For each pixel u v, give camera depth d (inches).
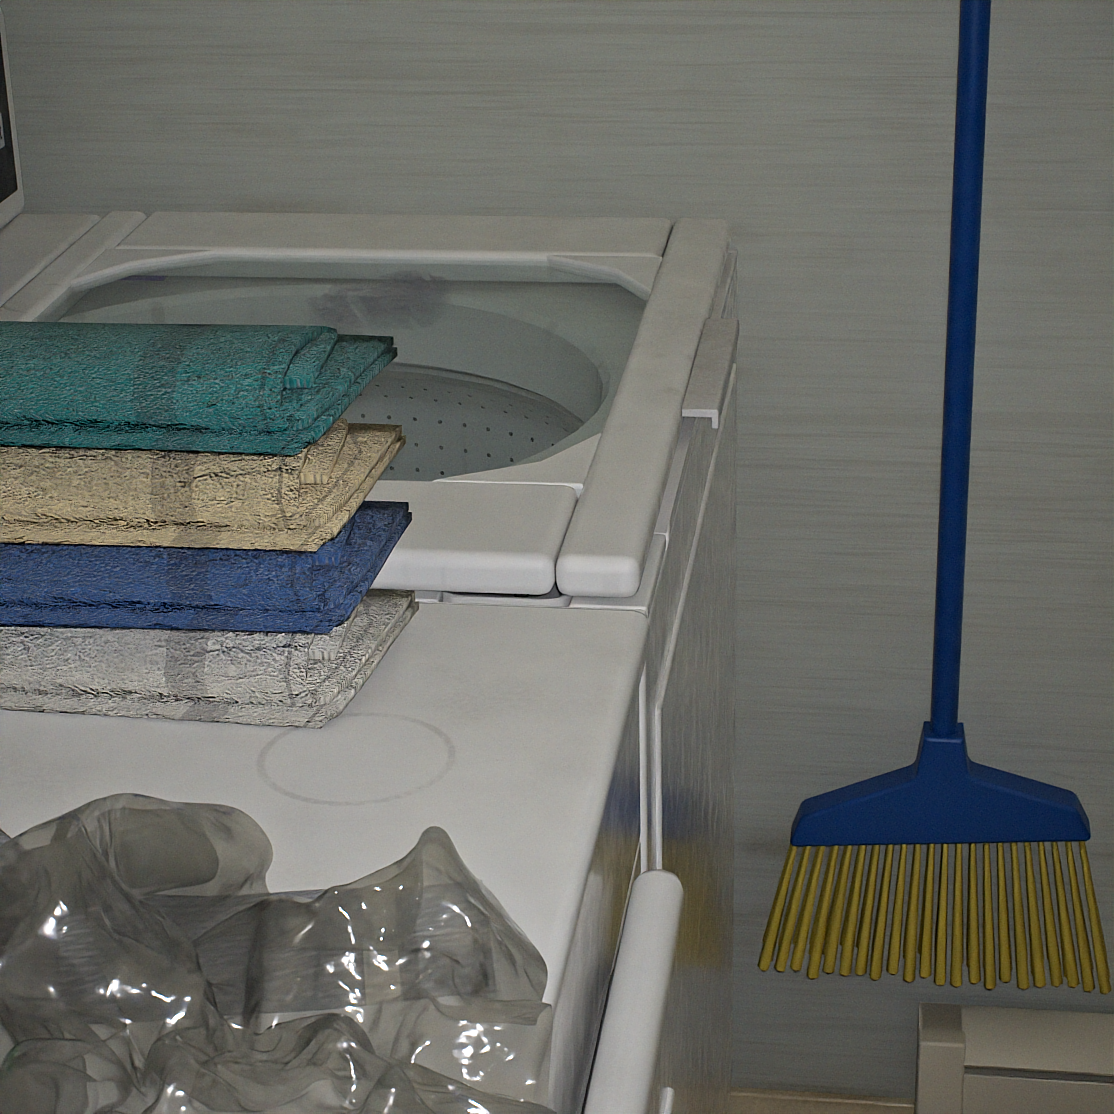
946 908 80.89
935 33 72.39
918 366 76.50
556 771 41.47
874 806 79.85
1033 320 75.36
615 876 45.07
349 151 76.54
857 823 80.19
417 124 75.86
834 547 79.32
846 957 81.88
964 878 83.38
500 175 76.10
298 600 42.46
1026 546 78.31
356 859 38.94
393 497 52.43
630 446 54.88
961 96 70.76
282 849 39.30
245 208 77.79
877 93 73.35
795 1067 87.41
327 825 39.98
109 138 77.56
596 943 42.38
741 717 82.25
